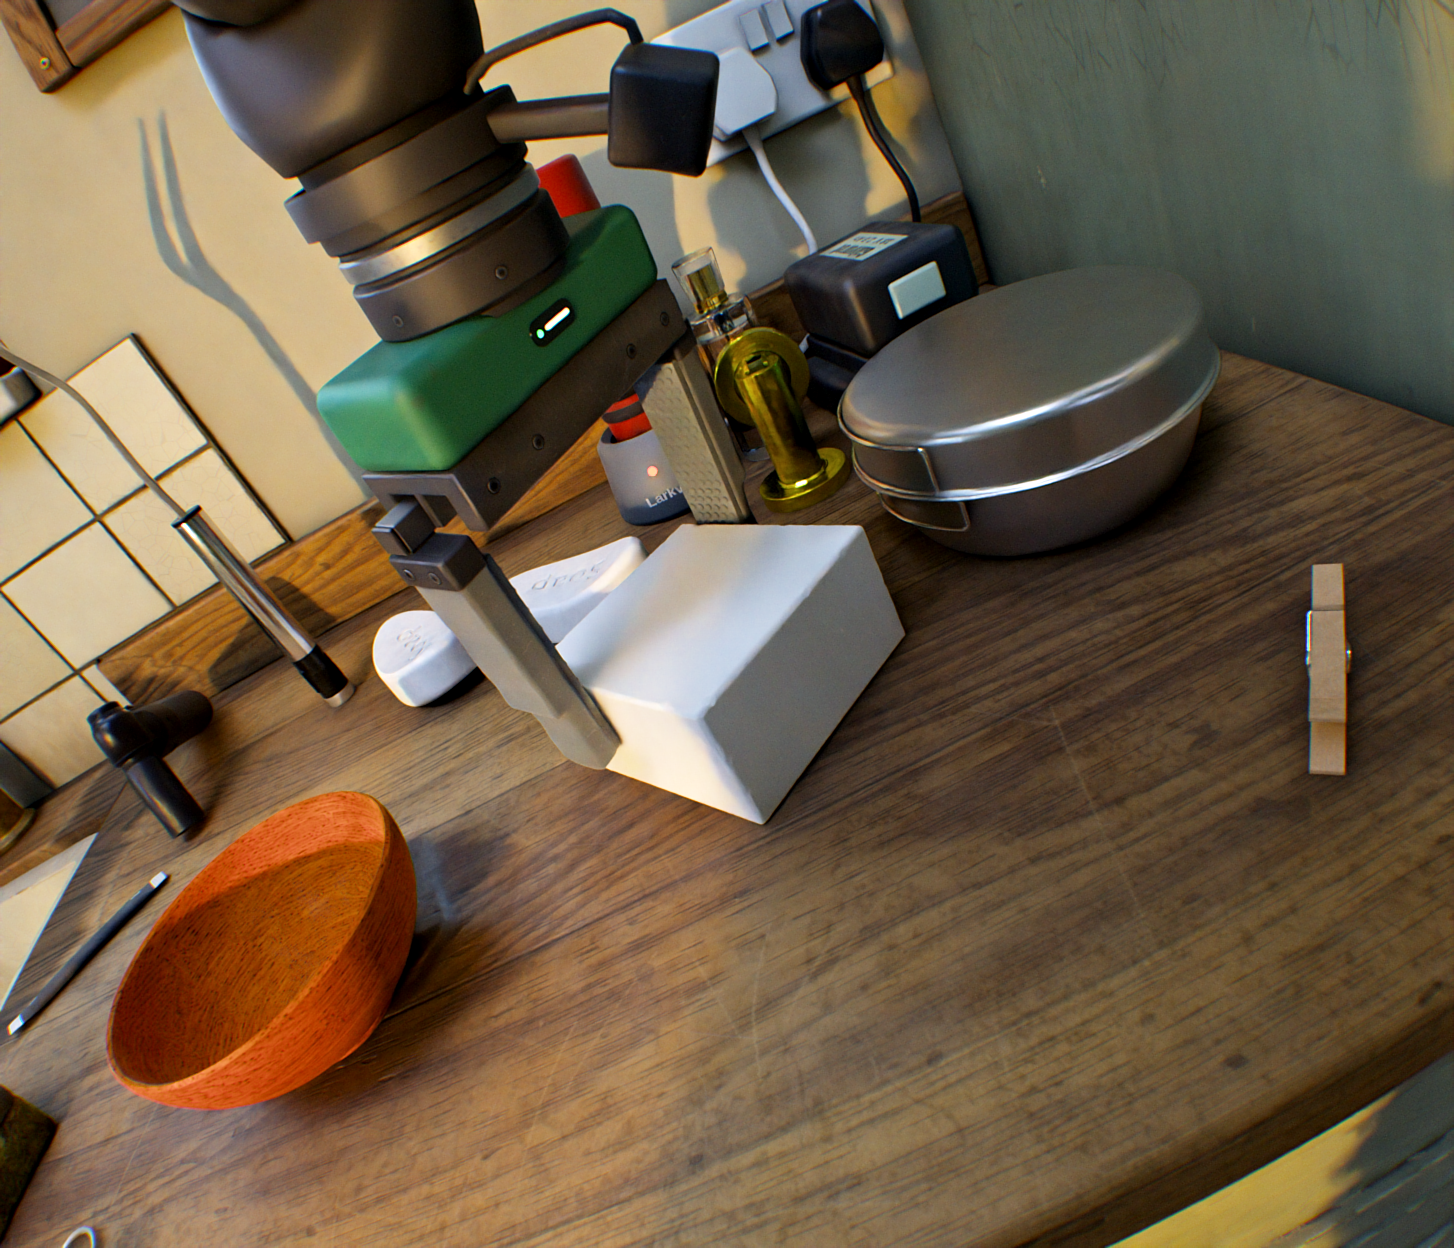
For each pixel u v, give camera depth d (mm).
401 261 208
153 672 623
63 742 646
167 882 435
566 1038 246
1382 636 227
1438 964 158
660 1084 220
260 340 544
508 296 221
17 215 470
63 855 569
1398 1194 297
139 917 419
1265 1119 157
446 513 244
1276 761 214
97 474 554
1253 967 177
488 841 339
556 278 238
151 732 474
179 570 601
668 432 327
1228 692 238
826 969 227
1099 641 278
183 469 567
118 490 563
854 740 292
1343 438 300
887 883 240
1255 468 310
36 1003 385
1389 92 238
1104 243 454
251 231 511
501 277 216
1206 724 233
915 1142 181
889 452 311
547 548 570
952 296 446
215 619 614
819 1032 213
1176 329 273
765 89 497
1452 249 248
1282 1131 163
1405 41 219
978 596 325
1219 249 367
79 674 625
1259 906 187
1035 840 230
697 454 329
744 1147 197
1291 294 337
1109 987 189
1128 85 364
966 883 229
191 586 609
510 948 285
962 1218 165
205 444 562
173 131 472
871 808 265
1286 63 273
